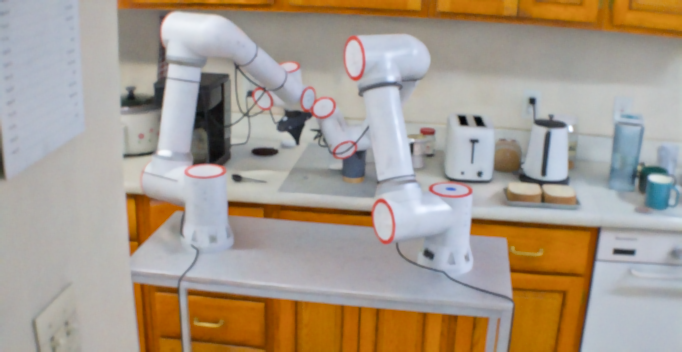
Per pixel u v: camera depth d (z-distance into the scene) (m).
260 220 2.381
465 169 2.685
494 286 1.991
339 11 2.677
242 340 2.756
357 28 2.991
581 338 2.633
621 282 2.521
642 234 2.457
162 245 2.171
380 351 2.708
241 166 2.809
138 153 2.915
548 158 2.589
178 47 2.125
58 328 1.024
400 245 2.231
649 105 2.940
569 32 2.894
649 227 2.428
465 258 2.078
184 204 2.148
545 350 2.626
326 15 2.990
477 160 2.674
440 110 3.052
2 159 0.867
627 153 2.653
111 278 1.217
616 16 2.543
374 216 2.023
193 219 2.128
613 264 2.505
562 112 2.994
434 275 2.047
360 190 2.593
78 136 1.068
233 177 2.621
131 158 2.863
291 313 2.696
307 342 2.726
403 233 1.956
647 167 2.674
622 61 2.901
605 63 2.913
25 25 0.868
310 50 3.040
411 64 2.039
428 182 2.702
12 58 0.847
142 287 2.763
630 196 2.626
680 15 2.517
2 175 0.869
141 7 2.754
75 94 1.021
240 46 2.108
